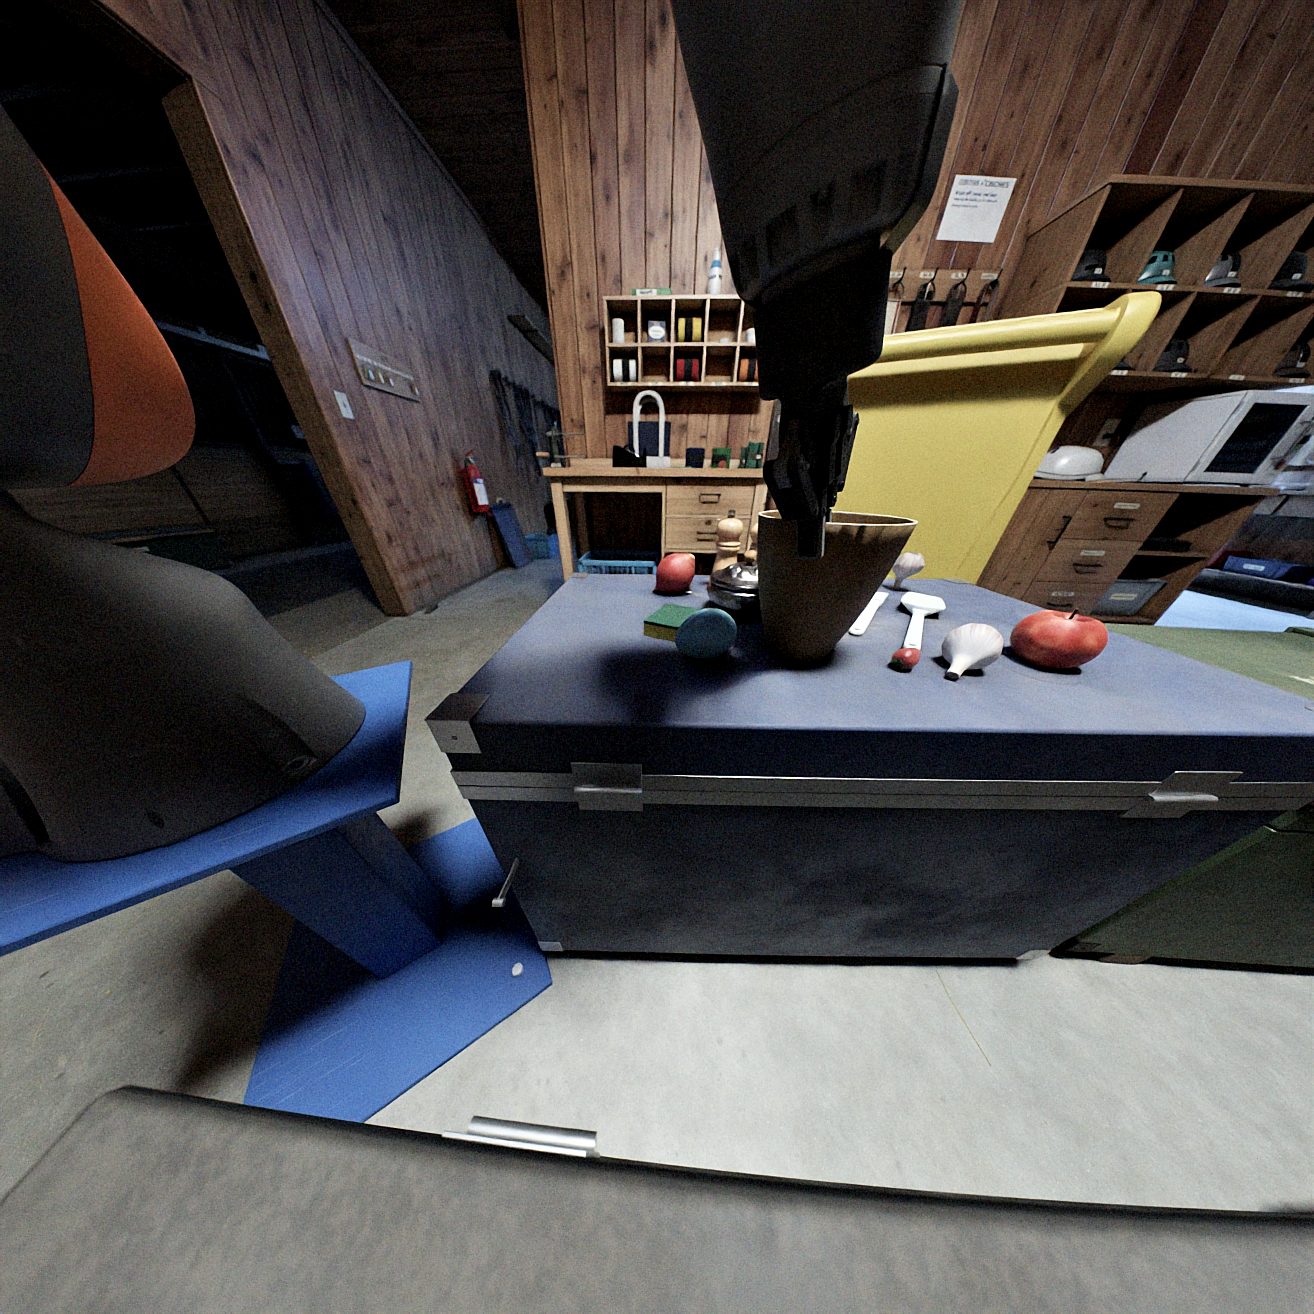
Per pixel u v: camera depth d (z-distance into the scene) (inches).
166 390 9.45
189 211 109.22
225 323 169.84
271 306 52.47
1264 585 105.69
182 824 10.22
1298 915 18.09
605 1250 3.60
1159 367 56.55
